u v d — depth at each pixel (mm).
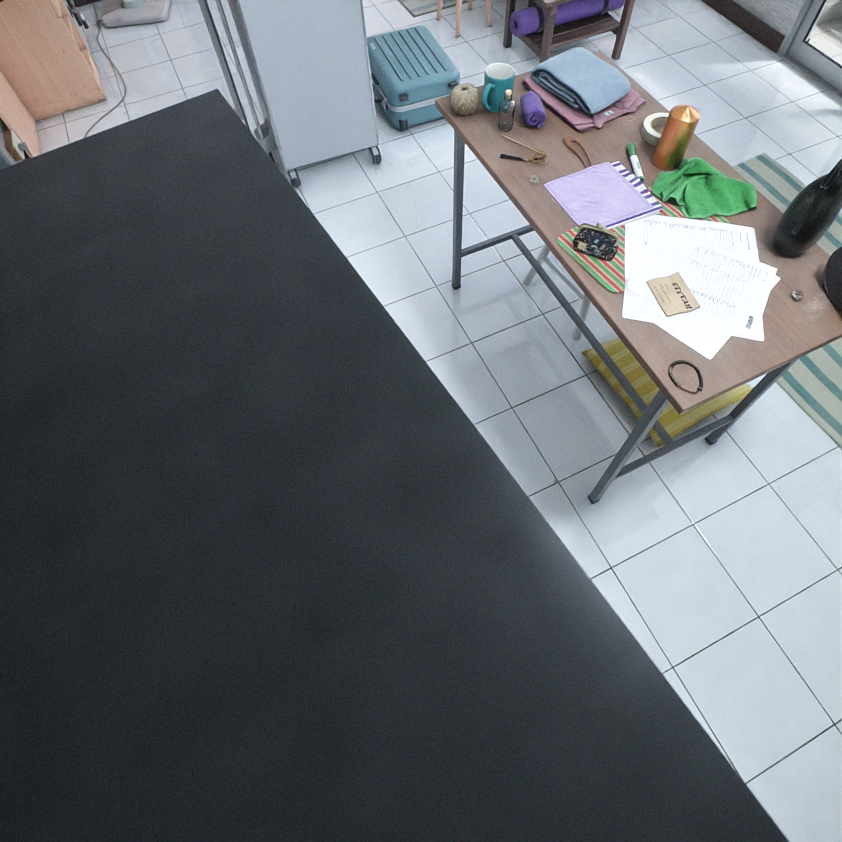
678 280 1184
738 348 1110
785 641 1521
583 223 1193
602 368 1892
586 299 1885
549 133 1445
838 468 1762
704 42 2944
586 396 1906
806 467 1765
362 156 2534
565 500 1729
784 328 1132
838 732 1413
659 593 1590
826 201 1086
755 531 1670
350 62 2093
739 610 1562
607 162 1380
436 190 2414
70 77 2641
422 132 2610
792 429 1831
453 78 2477
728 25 3024
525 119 1431
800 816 1329
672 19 3060
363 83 2181
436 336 2038
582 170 1366
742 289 1179
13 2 2320
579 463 1788
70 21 2731
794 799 1346
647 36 2979
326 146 2346
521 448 1817
